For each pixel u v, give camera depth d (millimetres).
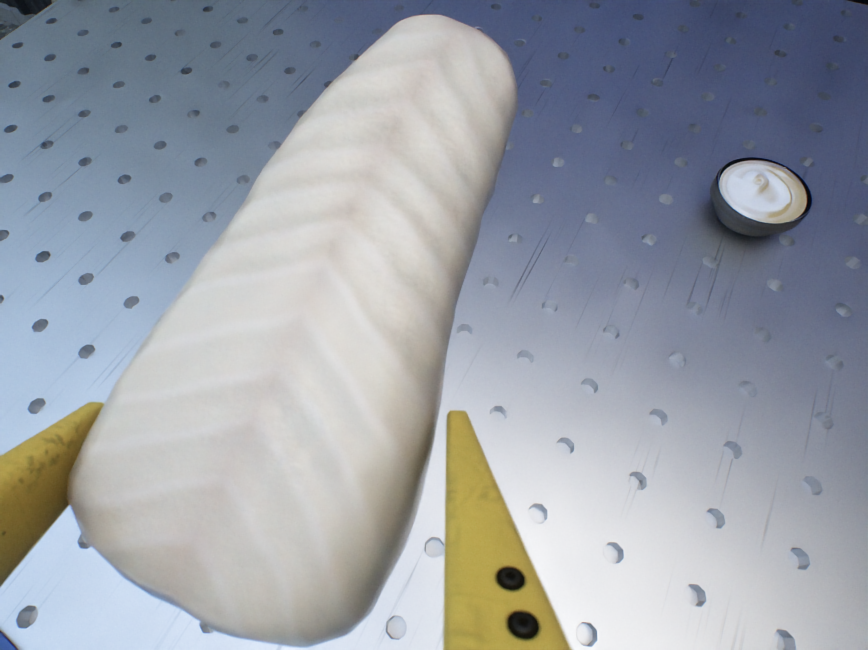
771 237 469
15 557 86
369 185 109
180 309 101
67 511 373
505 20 631
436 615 336
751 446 381
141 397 95
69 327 444
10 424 405
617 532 356
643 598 337
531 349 423
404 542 98
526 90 571
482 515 78
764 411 394
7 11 1968
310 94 577
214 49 619
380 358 97
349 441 92
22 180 526
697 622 330
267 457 91
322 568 87
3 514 84
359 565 88
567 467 378
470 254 115
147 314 448
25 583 351
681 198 493
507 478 375
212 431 93
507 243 474
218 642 332
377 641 330
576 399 402
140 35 635
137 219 499
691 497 366
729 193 452
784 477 371
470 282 455
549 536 356
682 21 620
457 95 116
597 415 395
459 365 418
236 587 86
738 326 428
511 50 604
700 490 368
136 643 333
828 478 369
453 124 114
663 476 373
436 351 104
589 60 592
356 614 90
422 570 348
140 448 92
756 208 443
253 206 109
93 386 418
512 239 487
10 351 435
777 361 412
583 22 625
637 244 469
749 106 549
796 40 598
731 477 371
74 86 593
